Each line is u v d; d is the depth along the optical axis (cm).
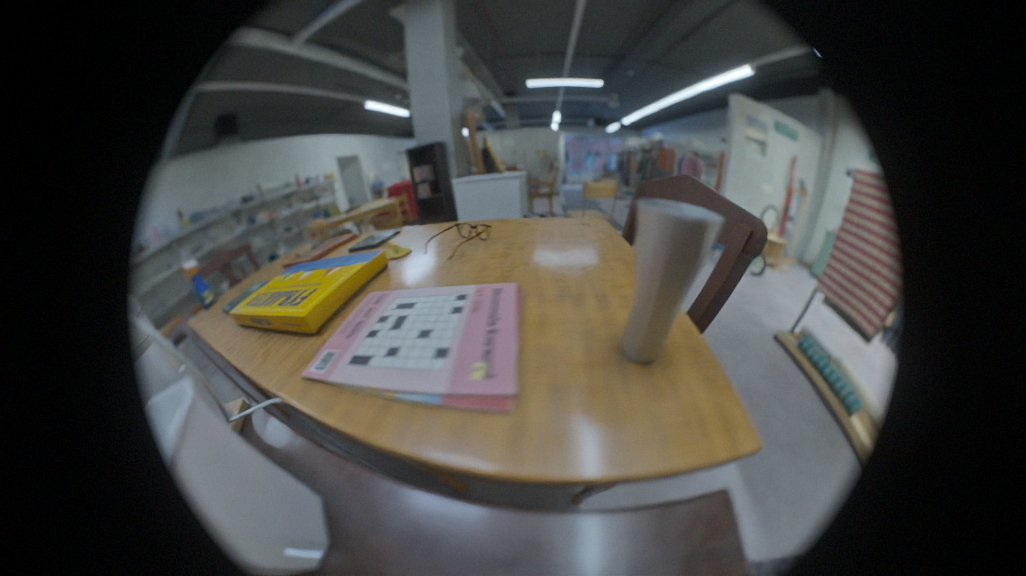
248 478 5.2
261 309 28.8
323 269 42.6
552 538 10.1
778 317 118.5
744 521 32.6
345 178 505.3
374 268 44.7
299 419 80.8
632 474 12.6
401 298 35.0
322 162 353.4
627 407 17.6
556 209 463.9
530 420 17.7
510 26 199.1
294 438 14.8
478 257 49.5
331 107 329.3
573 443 15.5
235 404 14.6
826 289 60.1
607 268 41.2
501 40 239.4
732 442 12.0
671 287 15.5
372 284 42.5
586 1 132.1
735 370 91.2
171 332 48.6
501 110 544.8
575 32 156.7
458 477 68.4
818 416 47.2
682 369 20.0
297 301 30.1
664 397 17.7
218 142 137.0
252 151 186.6
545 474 13.6
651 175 347.3
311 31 71.2
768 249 197.8
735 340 109.7
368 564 7.3
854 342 65.8
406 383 20.5
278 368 21.9
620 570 7.3
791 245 204.9
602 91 432.1
